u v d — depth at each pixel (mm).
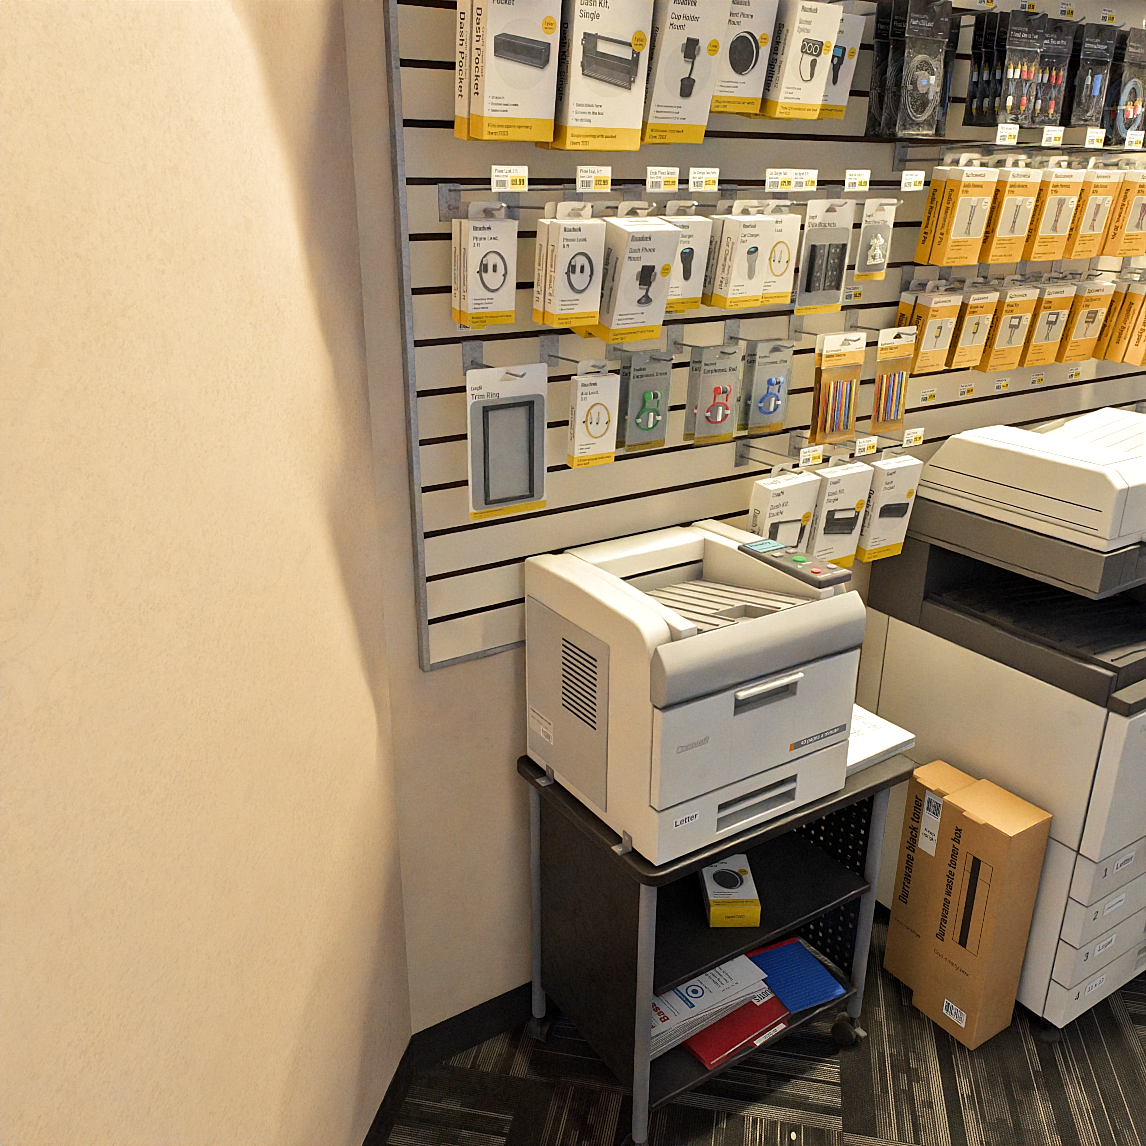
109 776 1003
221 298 1134
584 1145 1894
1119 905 2047
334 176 1386
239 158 1149
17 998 899
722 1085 2021
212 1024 1237
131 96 957
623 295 1499
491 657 1834
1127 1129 1932
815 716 1688
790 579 1692
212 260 1111
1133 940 2145
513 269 1461
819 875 1989
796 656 1606
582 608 1623
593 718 1654
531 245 1609
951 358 2119
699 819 1607
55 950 943
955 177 1832
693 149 1718
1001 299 2128
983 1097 1998
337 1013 1623
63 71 867
